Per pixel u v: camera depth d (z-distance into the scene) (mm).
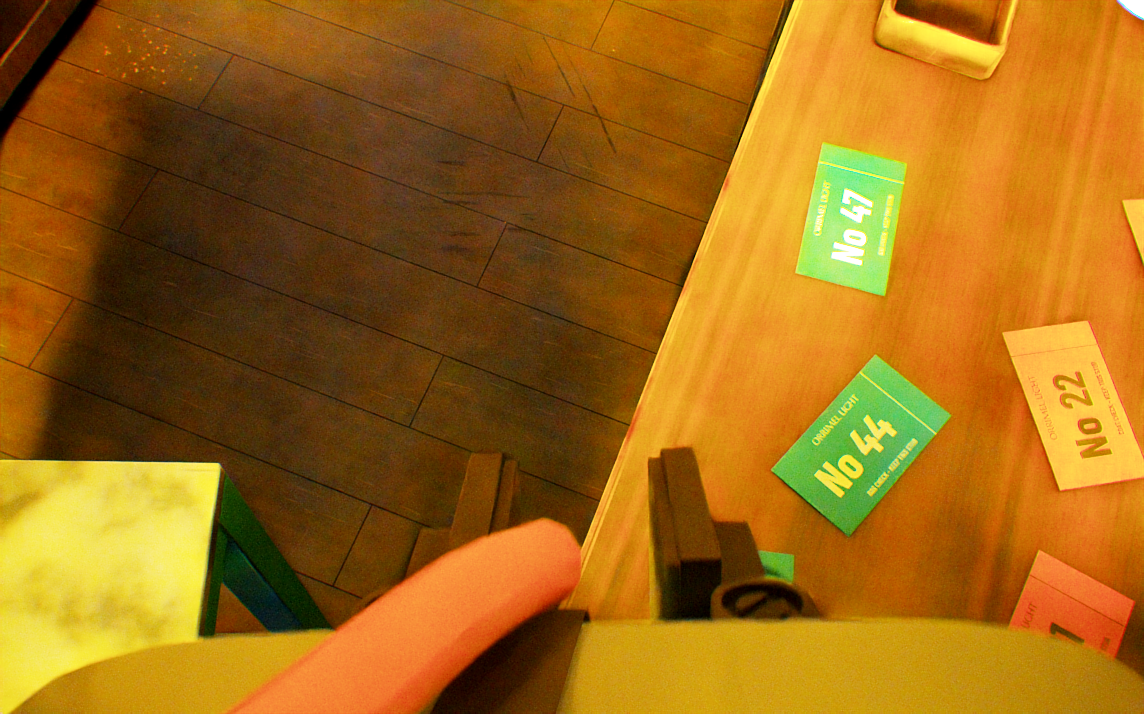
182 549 690
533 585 94
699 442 577
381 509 1496
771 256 625
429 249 1665
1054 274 631
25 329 1575
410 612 80
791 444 579
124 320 1589
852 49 690
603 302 1644
